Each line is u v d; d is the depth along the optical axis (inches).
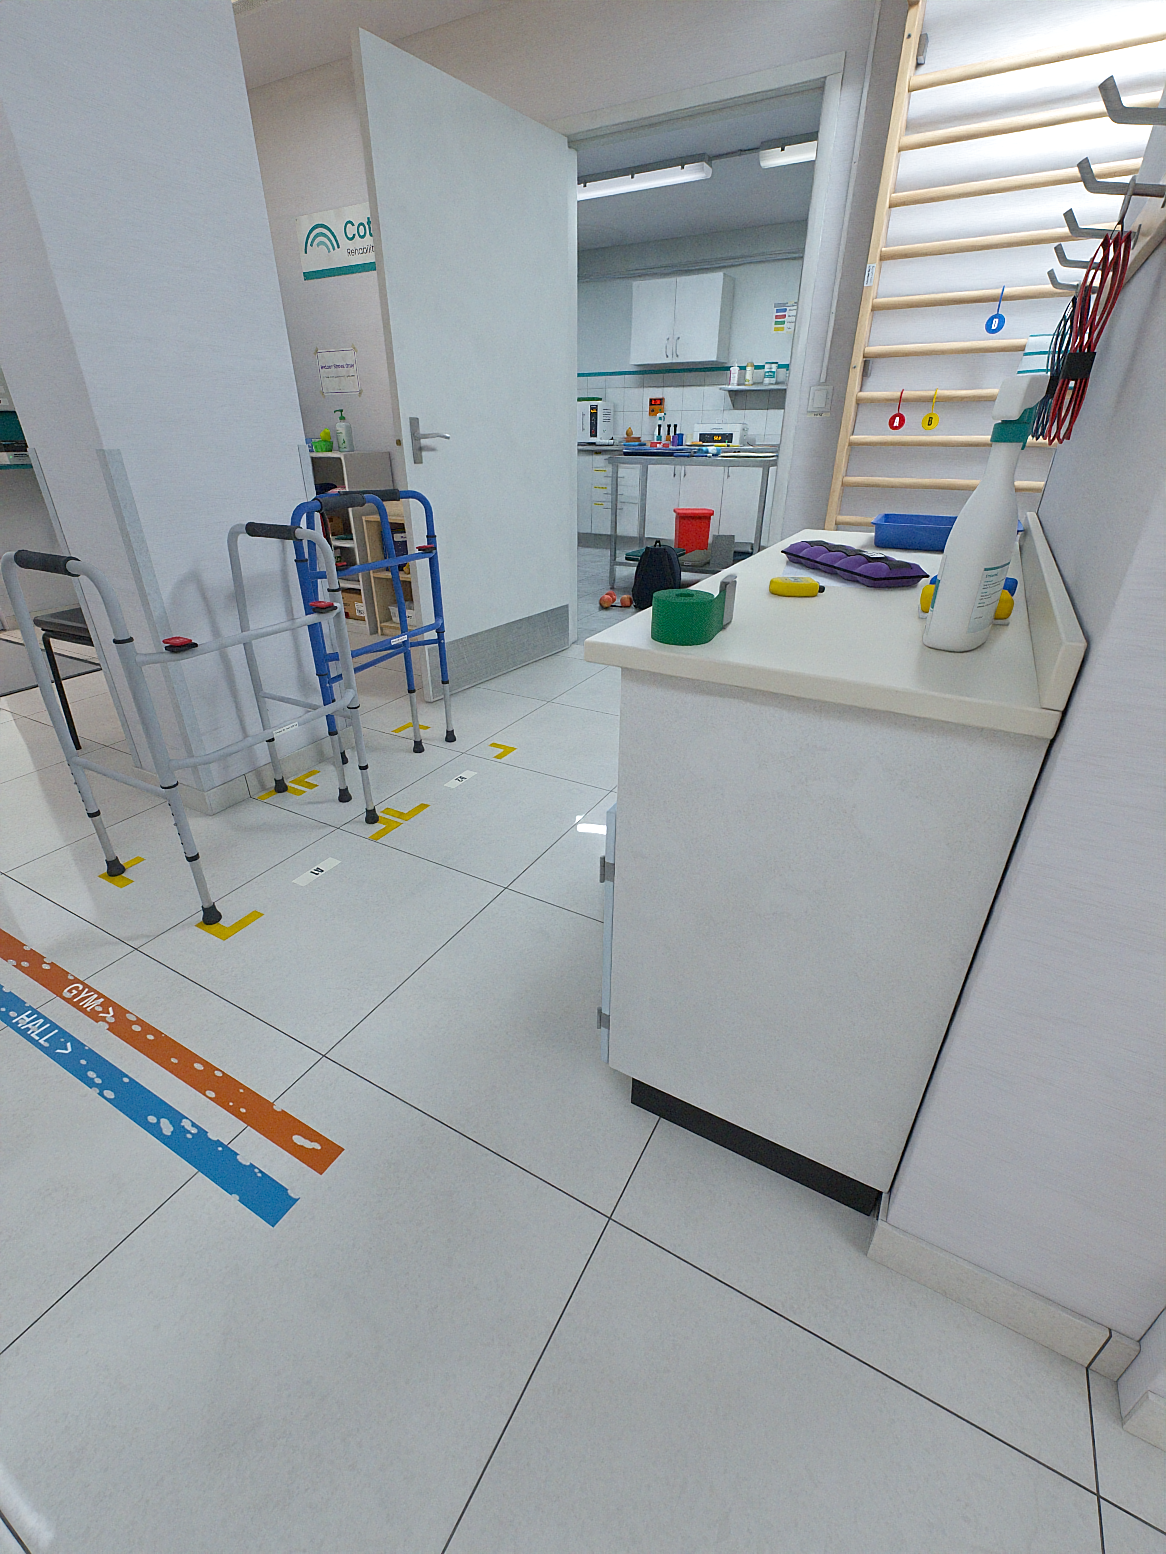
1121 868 23.67
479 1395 32.13
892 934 30.78
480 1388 32.37
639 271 234.65
